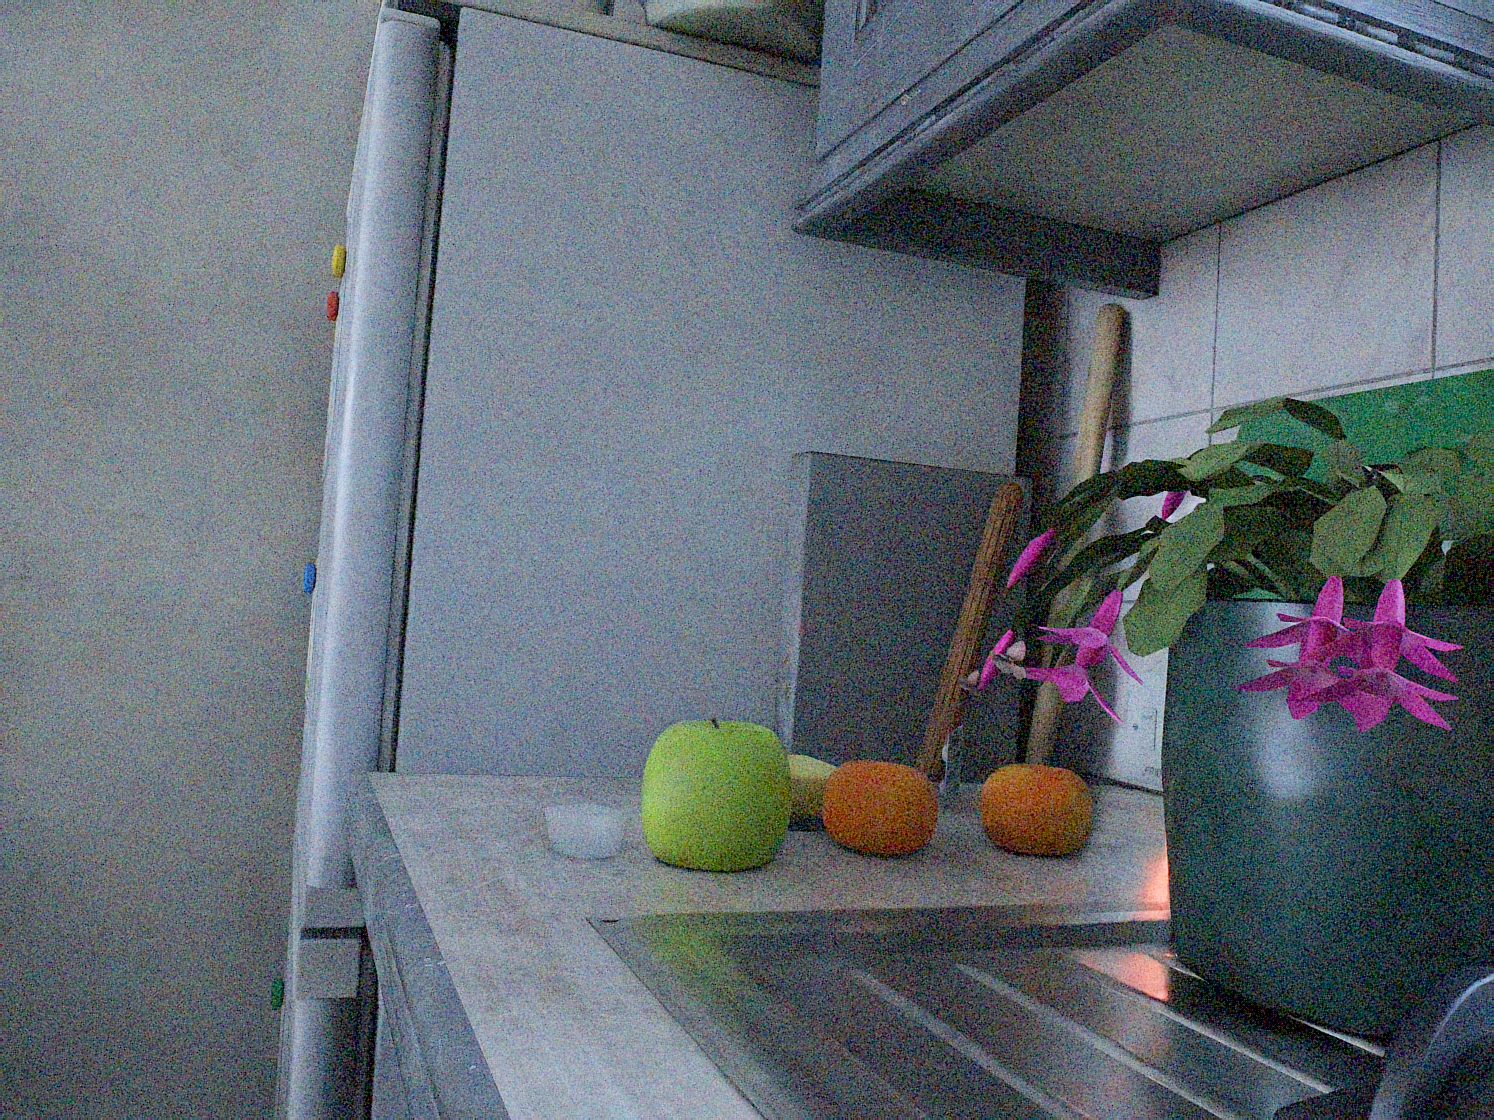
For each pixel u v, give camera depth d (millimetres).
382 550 910
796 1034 351
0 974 1500
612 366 975
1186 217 958
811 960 452
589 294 970
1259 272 916
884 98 813
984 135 718
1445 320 758
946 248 951
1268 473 862
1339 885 391
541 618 952
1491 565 396
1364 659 334
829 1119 288
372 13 1682
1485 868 371
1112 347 1046
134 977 1556
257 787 1614
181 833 1580
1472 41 617
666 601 988
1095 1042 376
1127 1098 334
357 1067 906
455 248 933
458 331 933
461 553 931
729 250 1013
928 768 987
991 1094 331
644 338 985
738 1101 305
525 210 952
